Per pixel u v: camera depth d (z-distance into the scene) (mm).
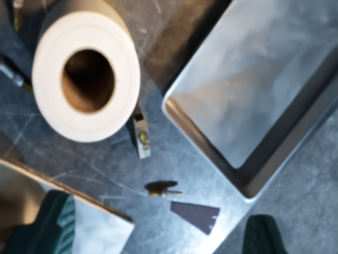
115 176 673
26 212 637
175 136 679
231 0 593
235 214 801
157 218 741
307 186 2092
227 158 733
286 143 748
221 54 641
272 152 760
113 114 509
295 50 683
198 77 645
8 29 526
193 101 660
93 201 680
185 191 735
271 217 146
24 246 115
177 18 594
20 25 521
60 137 612
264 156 760
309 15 663
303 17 661
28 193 624
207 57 635
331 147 2030
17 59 545
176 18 593
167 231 762
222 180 753
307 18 664
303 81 716
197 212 764
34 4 524
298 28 667
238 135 719
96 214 681
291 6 645
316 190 2128
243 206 799
